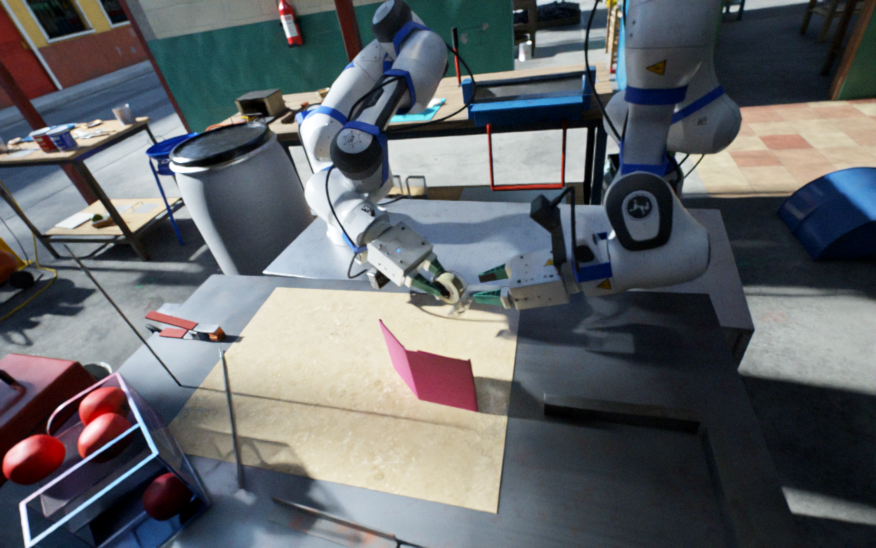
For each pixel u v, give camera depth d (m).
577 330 0.805
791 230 2.206
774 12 5.819
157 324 2.445
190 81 4.624
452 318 0.882
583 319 0.825
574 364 0.745
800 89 3.628
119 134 2.817
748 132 3.158
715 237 1.061
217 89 4.605
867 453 1.330
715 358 0.710
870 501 1.230
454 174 3.389
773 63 4.238
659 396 0.672
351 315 0.940
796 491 1.279
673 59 0.552
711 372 0.690
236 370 0.863
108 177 4.738
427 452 0.657
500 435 0.660
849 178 2.074
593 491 0.577
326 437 0.707
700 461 0.585
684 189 2.686
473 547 0.547
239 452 0.710
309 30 3.981
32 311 2.771
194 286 2.700
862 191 1.980
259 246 1.862
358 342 0.870
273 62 4.261
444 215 1.358
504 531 0.556
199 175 1.681
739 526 0.494
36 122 3.557
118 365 2.218
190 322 0.953
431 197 2.633
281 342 0.907
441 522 0.576
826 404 1.471
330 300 0.994
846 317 1.739
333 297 1.001
